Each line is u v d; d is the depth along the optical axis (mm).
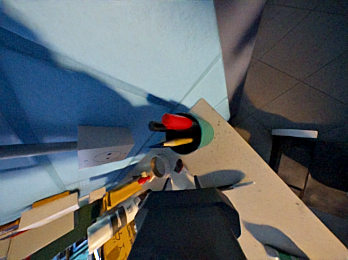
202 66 128
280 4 615
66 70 64
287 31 598
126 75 89
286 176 502
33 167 122
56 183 197
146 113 157
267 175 127
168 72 110
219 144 175
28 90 60
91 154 108
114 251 354
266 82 684
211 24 86
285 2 598
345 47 452
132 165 413
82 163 114
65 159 144
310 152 439
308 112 547
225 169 167
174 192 99
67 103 81
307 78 547
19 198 167
